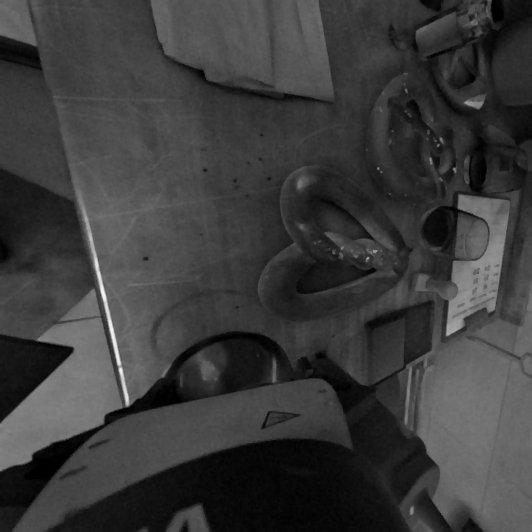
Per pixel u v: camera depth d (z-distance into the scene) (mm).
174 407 131
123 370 197
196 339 226
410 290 426
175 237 201
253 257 244
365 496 63
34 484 99
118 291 185
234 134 213
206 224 213
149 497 50
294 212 241
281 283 243
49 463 112
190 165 198
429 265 448
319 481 60
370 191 324
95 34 155
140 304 195
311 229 252
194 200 204
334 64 258
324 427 117
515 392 780
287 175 250
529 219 665
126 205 179
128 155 175
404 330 425
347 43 263
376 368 389
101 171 168
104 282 180
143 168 181
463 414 928
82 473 87
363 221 303
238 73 201
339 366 319
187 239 207
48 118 571
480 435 888
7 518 90
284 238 261
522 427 779
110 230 176
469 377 889
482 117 464
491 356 820
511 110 533
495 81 460
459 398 931
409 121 302
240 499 50
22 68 537
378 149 288
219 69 191
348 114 281
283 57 221
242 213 230
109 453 96
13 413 627
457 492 997
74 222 622
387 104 285
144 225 187
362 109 291
